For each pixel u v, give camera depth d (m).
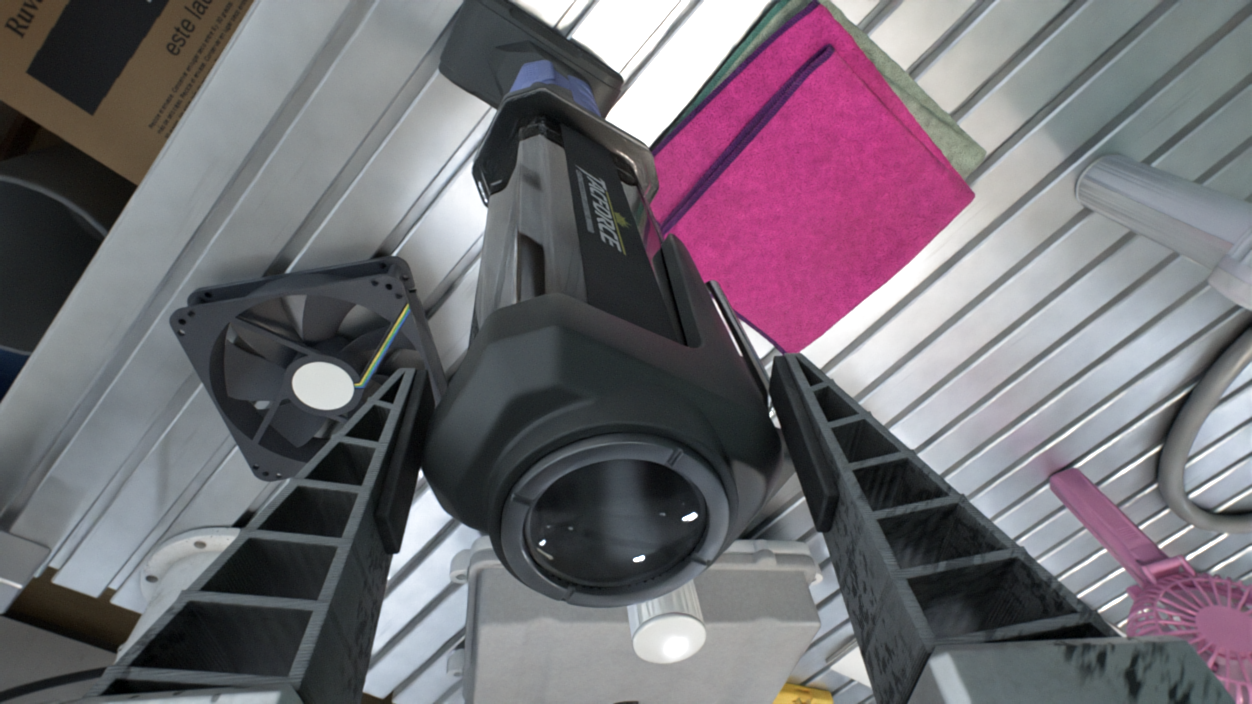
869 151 0.419
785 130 0.406
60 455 0.491
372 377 0.475
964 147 0.430
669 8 0.387
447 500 0.105
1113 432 0.601
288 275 0.436
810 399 0.110
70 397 0.467
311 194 0.416
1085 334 0.542
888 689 0.083
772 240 0.442
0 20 0.739
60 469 0.495
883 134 0.412
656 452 0.094
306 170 0.409
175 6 0.749
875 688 0.087
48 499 0.507
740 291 0.460
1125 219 0.438
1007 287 0.511
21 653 1.632
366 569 0.091
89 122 0.798
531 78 0.302
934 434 0.589
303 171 0.409
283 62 0.378
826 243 0.448
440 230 0.437
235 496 0.526
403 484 0.102
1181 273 0.523
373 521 0.094
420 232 0.436
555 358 0.097
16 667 1.609
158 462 0.502
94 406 0.486
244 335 0.439
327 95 0.389
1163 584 0.531
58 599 1.731
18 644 1.640
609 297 0.129
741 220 0.432
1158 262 0.515
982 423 0.578
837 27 0.379
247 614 0.080
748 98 0.402
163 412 0.495
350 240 0.434
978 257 0.494
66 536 0.526
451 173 0.432
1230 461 0.638
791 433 0.113
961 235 0.484
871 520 0.088
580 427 0.093
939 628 0.090
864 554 0.089
